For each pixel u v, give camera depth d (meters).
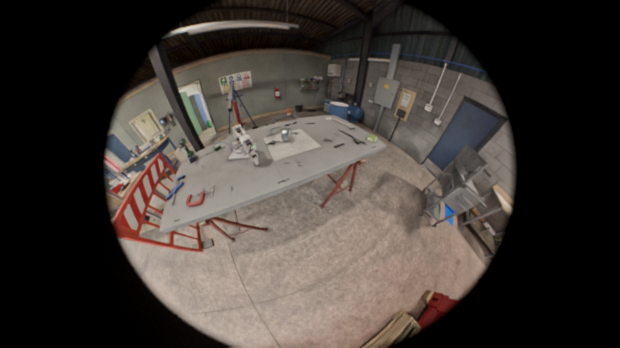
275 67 2.268
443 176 0.981
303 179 0.593
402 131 2.132
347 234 1.032
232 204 0.453
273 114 3.593
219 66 1.393
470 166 0.420
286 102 3.484
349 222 1.137
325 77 3.251
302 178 0.595
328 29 1.537
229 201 0.462
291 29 1.499
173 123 1.527
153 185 0.367
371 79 2.054
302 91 3.407
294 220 1.151
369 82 2.170
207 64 1.147
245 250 0.822
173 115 1.411
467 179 0.422
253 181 0.564
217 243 0.792
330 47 2.388
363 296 0.474
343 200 1.349
